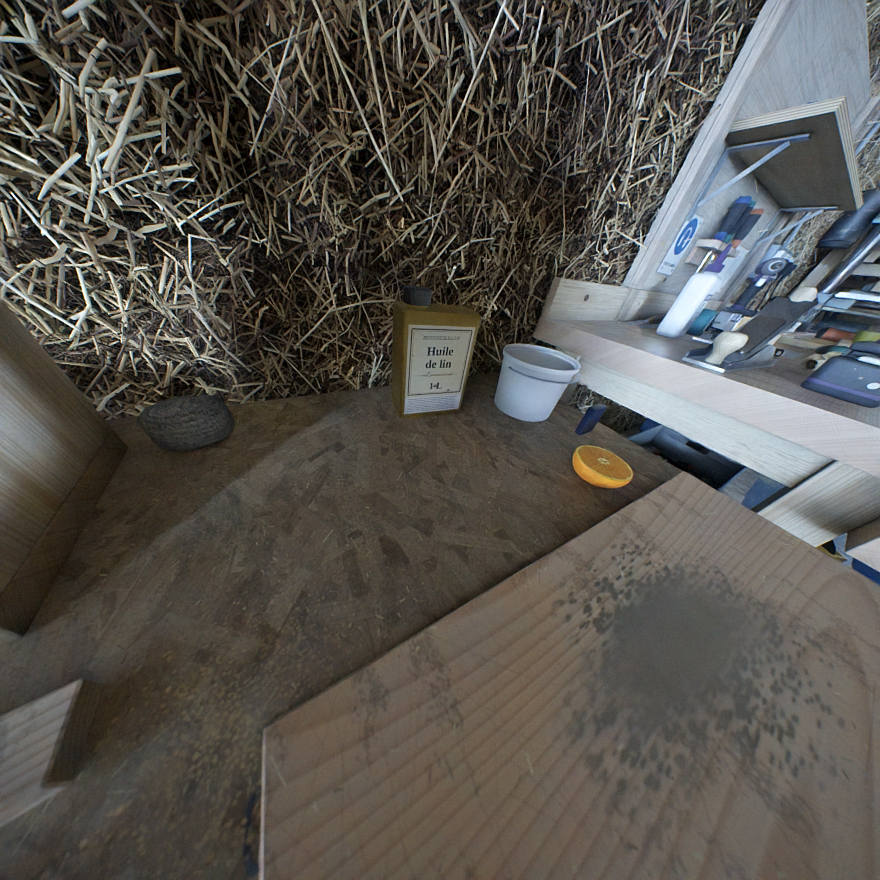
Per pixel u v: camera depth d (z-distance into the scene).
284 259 0.411
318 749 0.117
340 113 0.287
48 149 0.242
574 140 0.442
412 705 0.132
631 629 0.175
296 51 0.260
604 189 0.501
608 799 0.116
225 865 0.106
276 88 0.254
